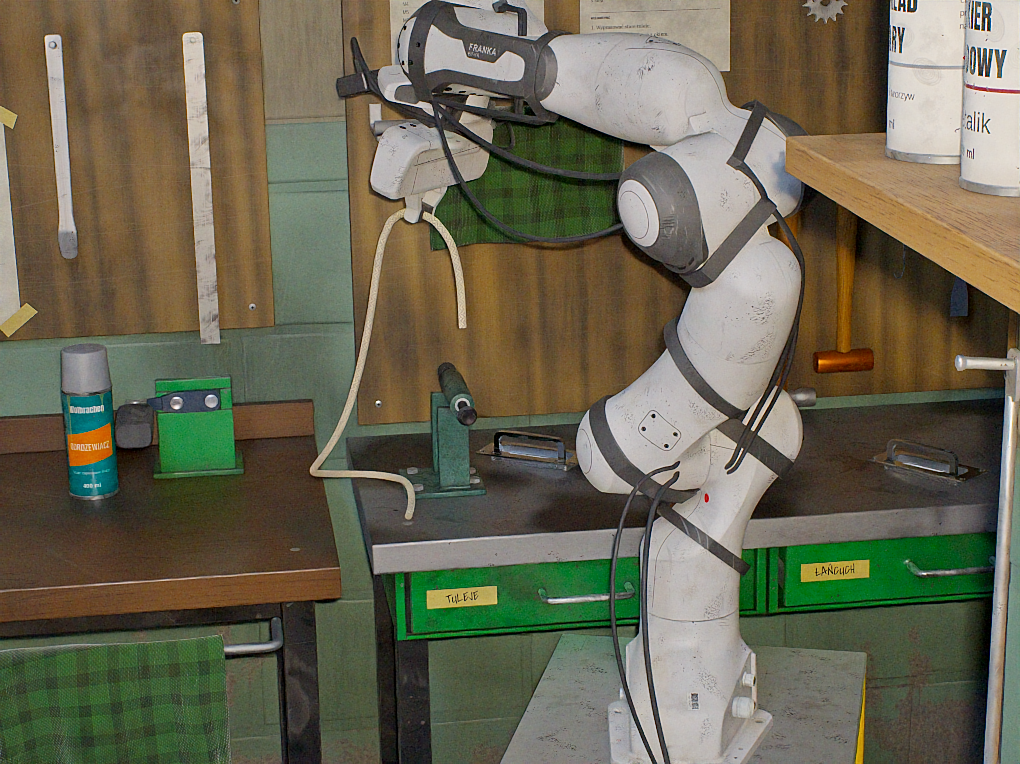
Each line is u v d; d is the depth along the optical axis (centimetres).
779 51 292.8
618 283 298.1
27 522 263.3
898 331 306.1
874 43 294.5
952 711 325.6
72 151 282.4
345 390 298.3
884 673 322.1
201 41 276.7
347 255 293.3
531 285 296.4
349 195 289.4
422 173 246.9
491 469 283.8
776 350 212.5
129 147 283.3
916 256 303.6
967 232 98.2
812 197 211.7
